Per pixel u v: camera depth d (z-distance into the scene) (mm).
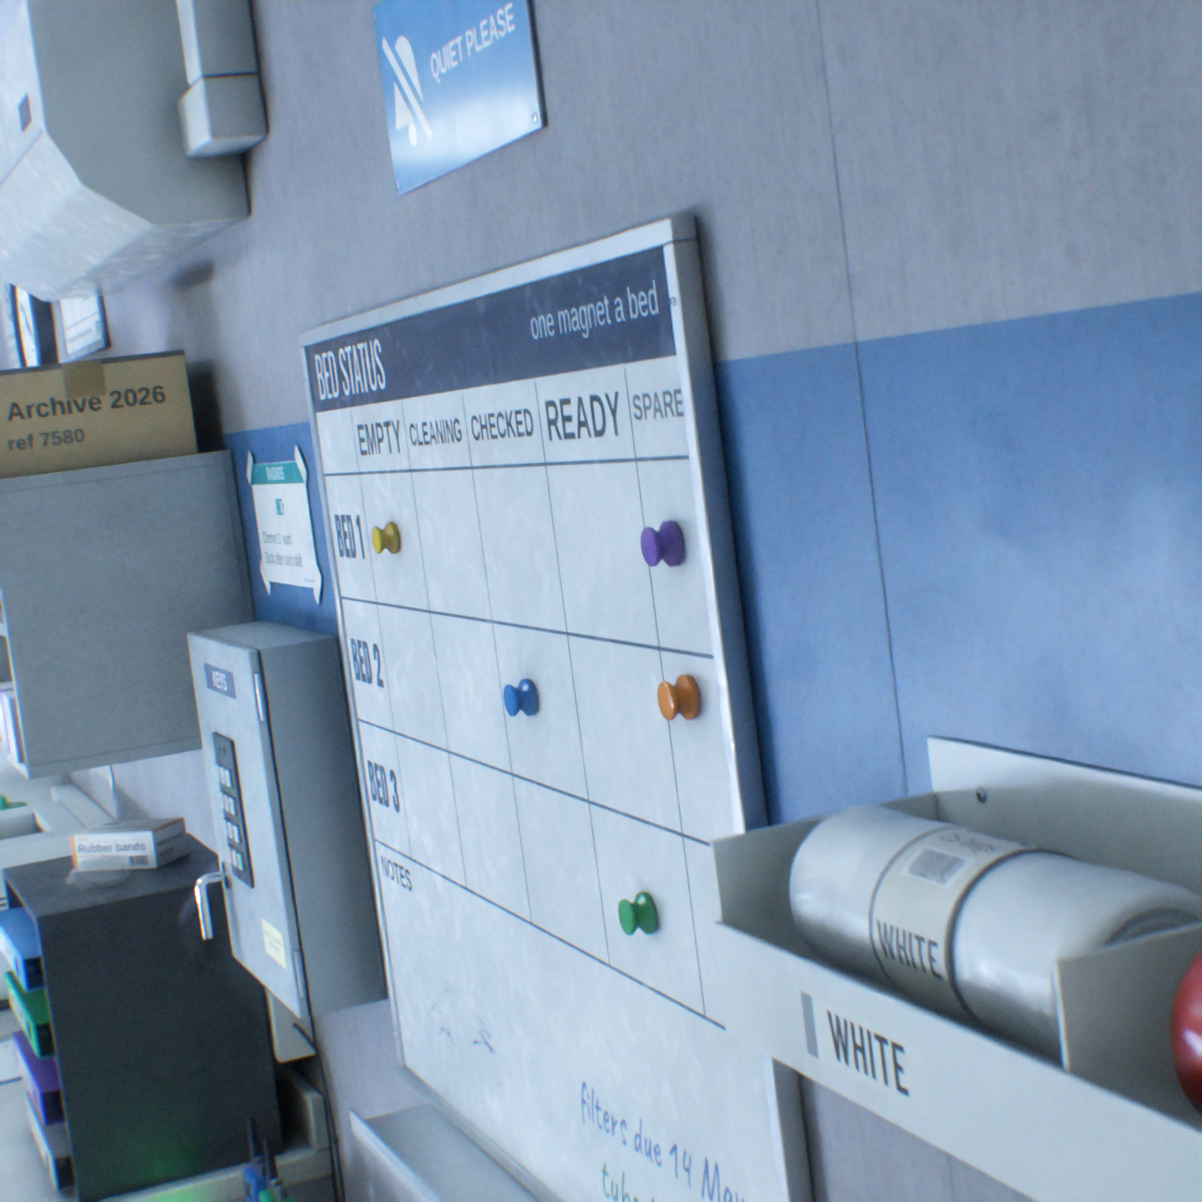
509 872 1784
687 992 1454
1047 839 1025
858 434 1147
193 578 2607
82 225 2476
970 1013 917
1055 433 975
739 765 1314
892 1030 911
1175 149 865
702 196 1281
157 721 2597
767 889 1085
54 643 2548
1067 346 956
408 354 1828
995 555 1038
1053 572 993
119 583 2574
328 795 2273
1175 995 773
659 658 1411
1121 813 965
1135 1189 756
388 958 2201
